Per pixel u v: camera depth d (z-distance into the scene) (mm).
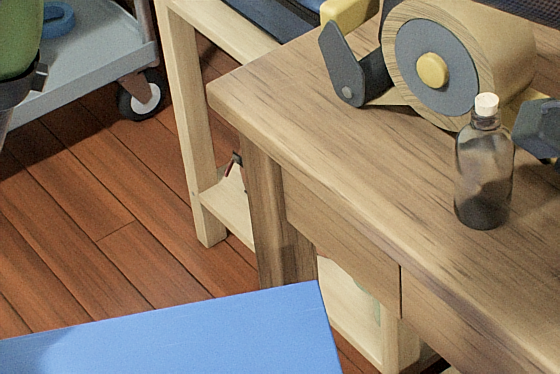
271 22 1428
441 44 807
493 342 760
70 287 1826
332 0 888
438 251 795
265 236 1048
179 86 1647
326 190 859
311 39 992
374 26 998
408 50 837
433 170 857
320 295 917
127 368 878
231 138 2067
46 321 1778
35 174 2035
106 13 2120
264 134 906
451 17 787
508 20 798
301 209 986
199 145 1731
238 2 1479
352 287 1617
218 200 1770
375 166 865
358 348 1550
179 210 1938
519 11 458
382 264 908
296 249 1055
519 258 785
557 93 911
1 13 418
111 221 1931
